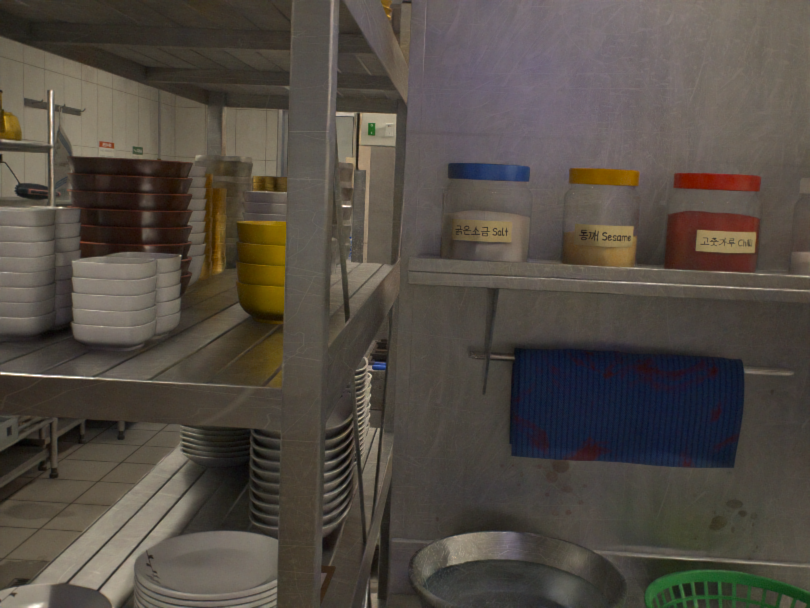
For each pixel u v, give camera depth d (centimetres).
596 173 103.1
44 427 437.5
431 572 118.4
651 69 120.9
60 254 91.1
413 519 130.4
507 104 122.4
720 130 121.4
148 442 493.4
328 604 111.0
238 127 736.3
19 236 83.8
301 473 71.6
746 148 121.5
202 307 113.7
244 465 163.6
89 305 82.1
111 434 505.4
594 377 119.0
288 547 72.5
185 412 71.9
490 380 127.3
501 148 123.2
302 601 73.0
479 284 98.6
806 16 119.0
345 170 171.3
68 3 93.9
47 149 410.4
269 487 123.1
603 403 118.9
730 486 127.4
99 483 424.8
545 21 120.8
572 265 97.8
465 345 126.9
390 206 374.2
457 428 128.4
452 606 102.2
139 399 72.0
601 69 121.2
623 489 128.3
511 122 122.7
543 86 121.9
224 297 124.1
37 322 85.9
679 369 119.1
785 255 123.0
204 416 71.9
